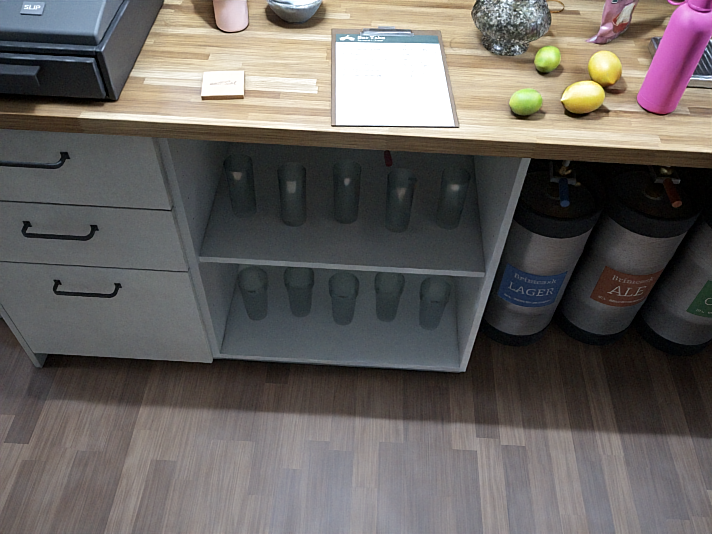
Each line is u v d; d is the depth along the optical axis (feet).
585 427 5.880
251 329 6.065
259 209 5.246
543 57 4.068
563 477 5.573
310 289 6.390
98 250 4.730
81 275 4.969
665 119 3.902
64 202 4.361
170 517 5.254
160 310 5.277
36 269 4.938
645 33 4.527
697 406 6.053
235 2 4.199
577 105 3.795
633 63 4.280
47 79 3.684
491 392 6.079
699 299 5.778
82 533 5.153
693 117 3.923
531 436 5.807
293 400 5.961
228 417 5.832
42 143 3.971
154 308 5.260
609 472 5.615
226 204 5.270
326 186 5.443
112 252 4.740
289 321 6.137
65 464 5.507
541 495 5.466
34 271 4.958
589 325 6.257
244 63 4.138
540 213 5.086
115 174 4.141
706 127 3.864
